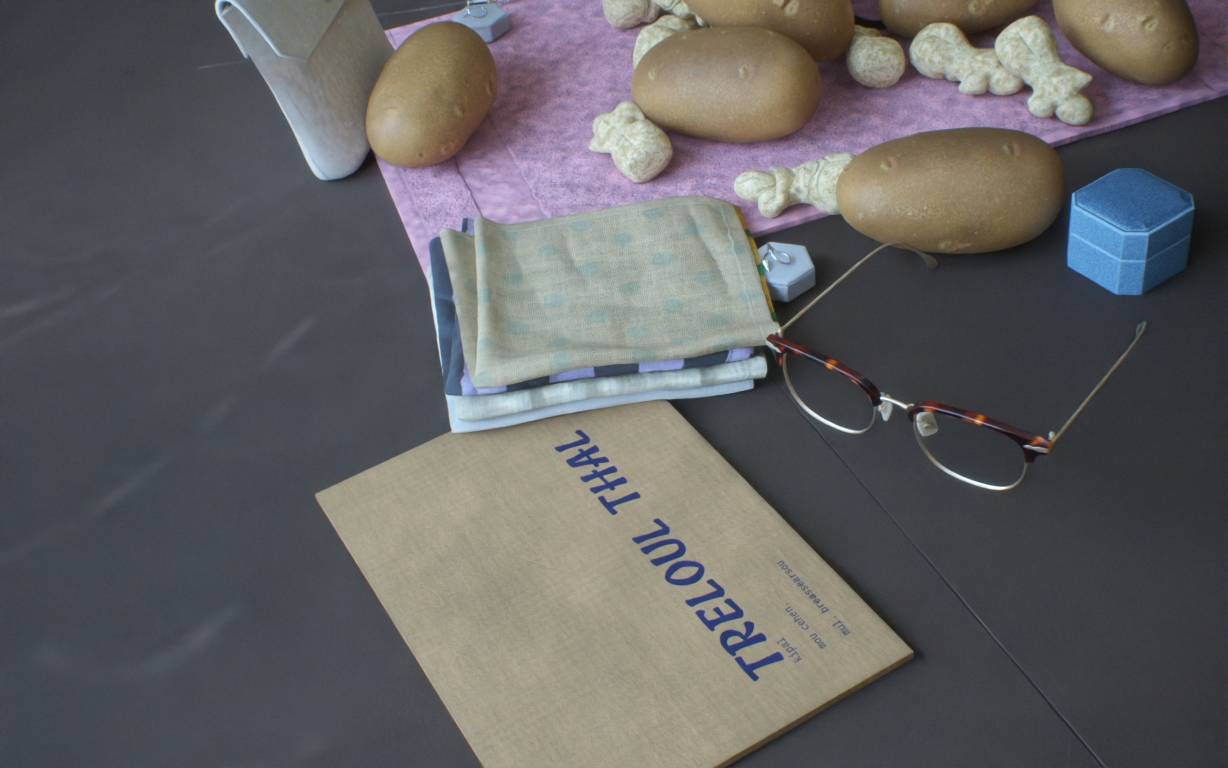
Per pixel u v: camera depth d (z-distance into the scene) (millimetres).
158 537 715
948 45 920
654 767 580
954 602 630
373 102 901
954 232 774
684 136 923
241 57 1082
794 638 619
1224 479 665
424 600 659
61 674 657
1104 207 758
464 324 771
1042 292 778
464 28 941
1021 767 567
